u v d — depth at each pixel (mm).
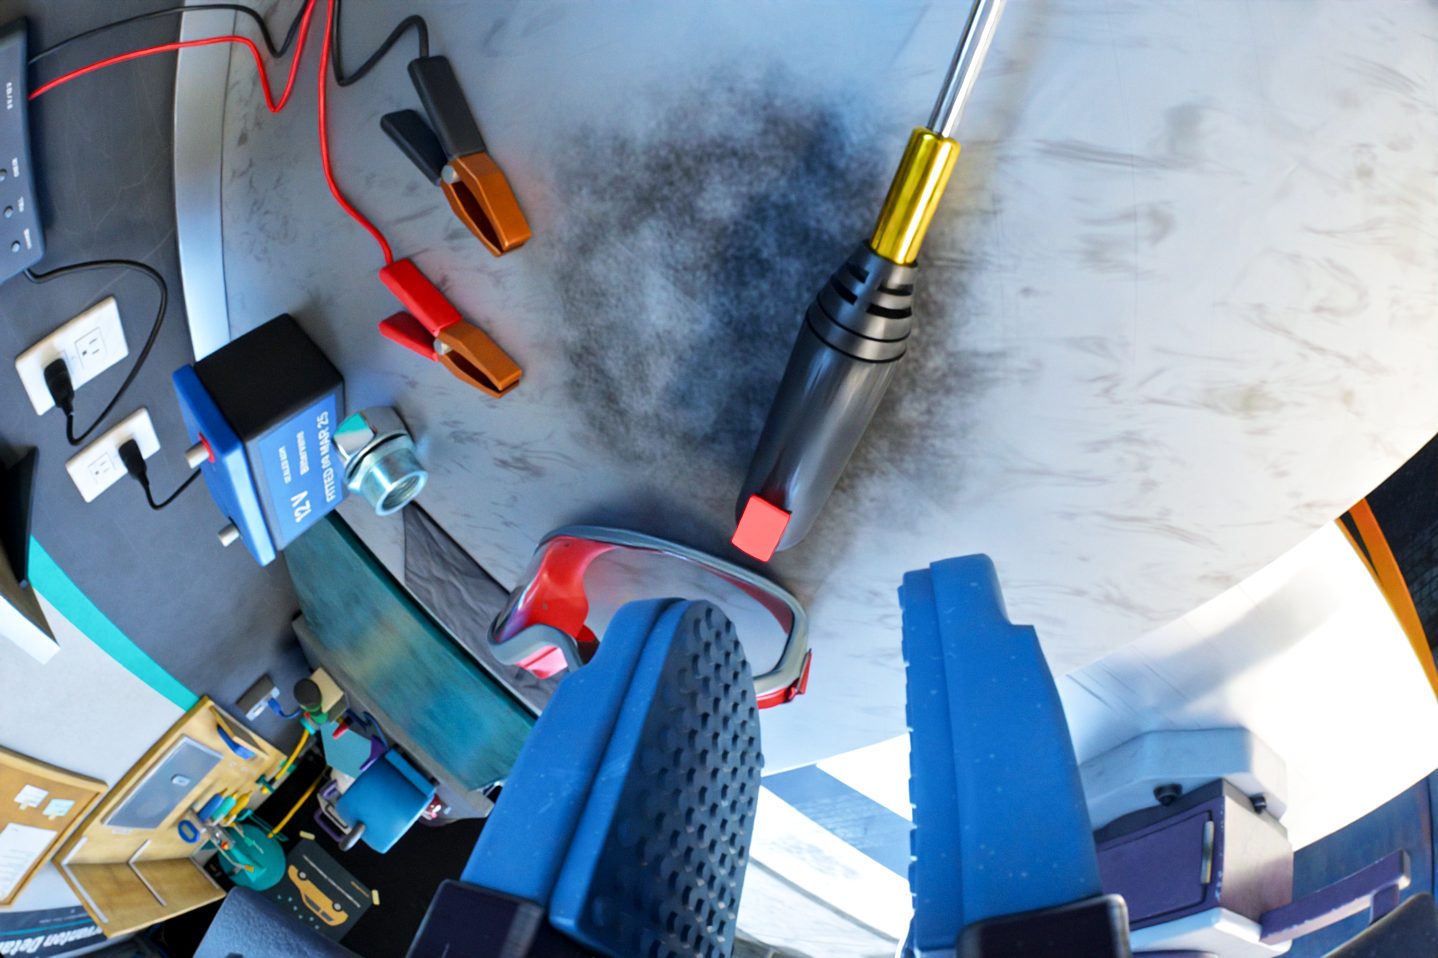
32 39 91
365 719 1127
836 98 142
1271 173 94
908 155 125
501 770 710
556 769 51
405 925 1745
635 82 164
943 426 179
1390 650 217
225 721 873
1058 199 129
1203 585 157
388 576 527
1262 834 258
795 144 155
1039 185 130
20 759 290
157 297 347
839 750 301
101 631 458
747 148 161
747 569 236
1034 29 108
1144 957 237
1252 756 293
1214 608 293
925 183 125
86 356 290
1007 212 138
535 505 308
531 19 165
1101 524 168
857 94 139
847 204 157
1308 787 298
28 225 157
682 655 67
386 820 951
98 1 123
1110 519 166
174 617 627
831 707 282
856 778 575
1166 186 112
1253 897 215
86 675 446
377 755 1238
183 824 926
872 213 156
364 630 679
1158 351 134
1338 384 105
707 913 55
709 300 195
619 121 174
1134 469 153
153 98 223
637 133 174
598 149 183
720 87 154
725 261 185
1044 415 161
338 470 311
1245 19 76
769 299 185
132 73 191
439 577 426
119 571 461
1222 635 297
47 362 247
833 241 165
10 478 239
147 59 195
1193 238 114
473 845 2138
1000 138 128
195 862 1124
